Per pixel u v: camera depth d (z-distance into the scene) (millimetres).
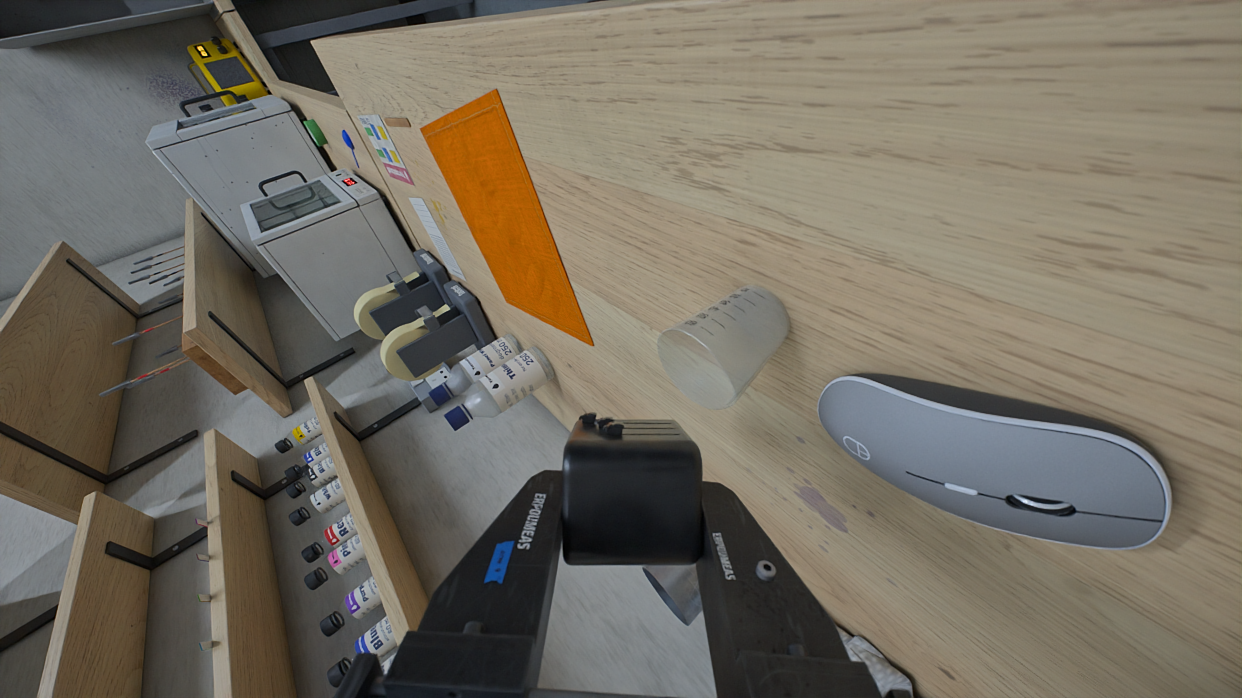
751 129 169
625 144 231
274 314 1283
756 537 153
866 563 274
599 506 153
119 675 556
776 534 351
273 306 1322
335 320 935
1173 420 119
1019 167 115
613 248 301
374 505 653
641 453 155
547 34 231
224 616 516
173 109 1795
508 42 262
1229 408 109
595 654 519
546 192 332
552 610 563
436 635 108
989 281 135
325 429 726
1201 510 125
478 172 415
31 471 741
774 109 157
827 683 105
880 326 173
